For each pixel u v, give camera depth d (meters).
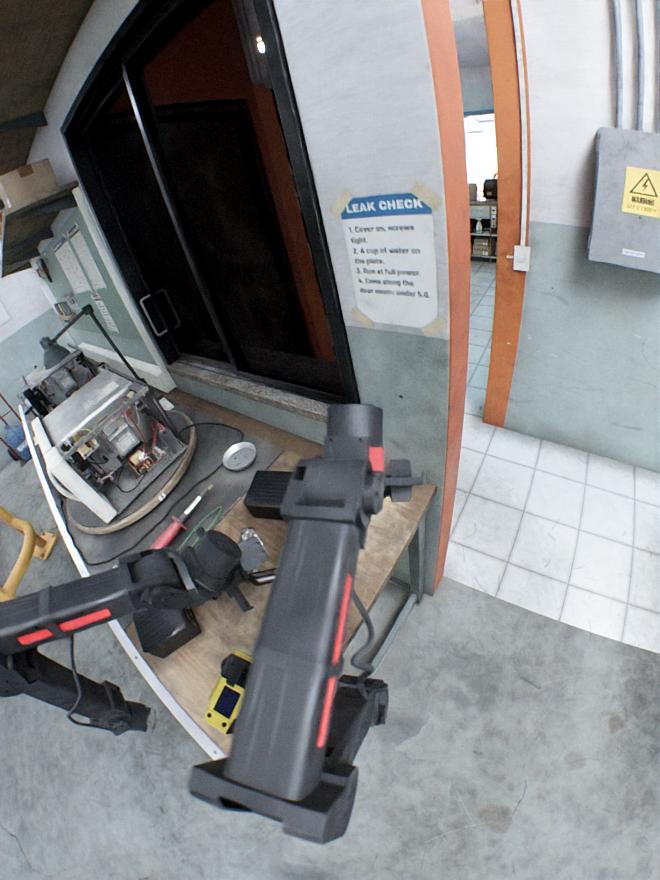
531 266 1.295
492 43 0.712
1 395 2.614
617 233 0.887
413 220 0.388
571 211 1.031
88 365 1.441
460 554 1.479
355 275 0.502
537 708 0.892
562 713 0.846
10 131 0.543
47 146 0.684
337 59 0.269
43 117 0.572
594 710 0.810
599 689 0.862
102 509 0.737
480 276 4.143
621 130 0.642
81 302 1.460
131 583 0.322
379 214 0.407
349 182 0.394
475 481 1.776
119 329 1.318
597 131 0.752
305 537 0.228
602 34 0.489
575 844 0.454
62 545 1.894
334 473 0.257
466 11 0.691
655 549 1.194
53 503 0.949
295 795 0.111
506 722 0.887
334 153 0.371
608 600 1.113
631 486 1.486
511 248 1.294
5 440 2.887
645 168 0.677
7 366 2.750
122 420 0.794
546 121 0.840
